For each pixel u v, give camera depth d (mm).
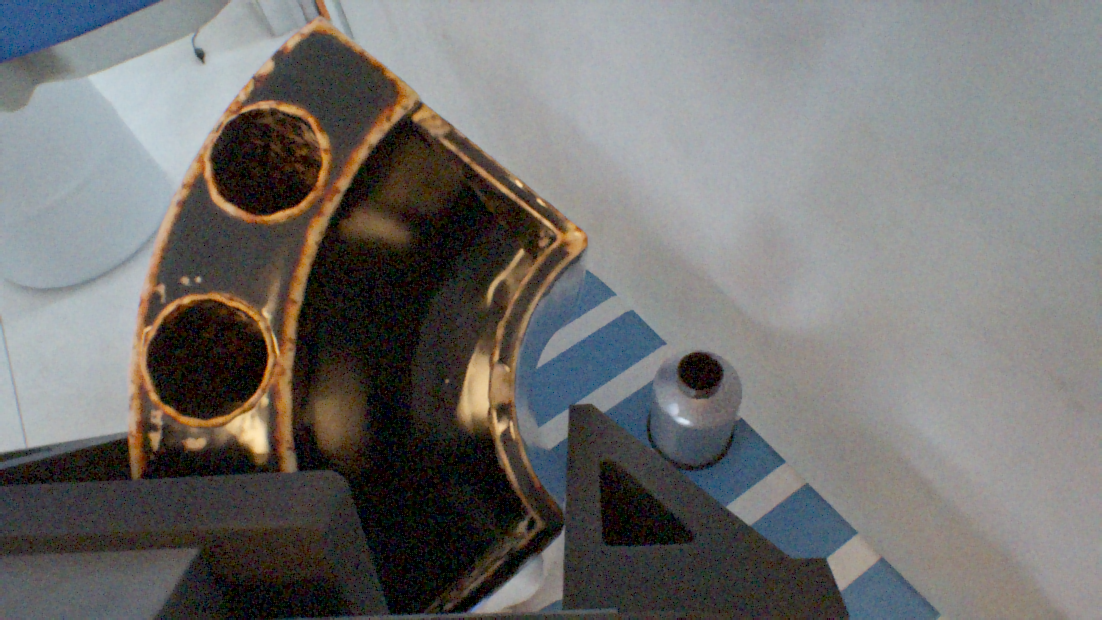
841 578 337
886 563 340
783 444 552
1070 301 261
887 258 335
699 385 360
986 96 246
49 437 1462
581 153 590
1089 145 225
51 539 61
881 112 291
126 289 1673
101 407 1490
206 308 110
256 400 105
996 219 270
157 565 59
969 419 346
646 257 589
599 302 444
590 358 421
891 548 489
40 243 1538
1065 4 209
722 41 354
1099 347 261
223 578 63
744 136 381
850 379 419
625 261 636
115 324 1616
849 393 428
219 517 60
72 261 1607
